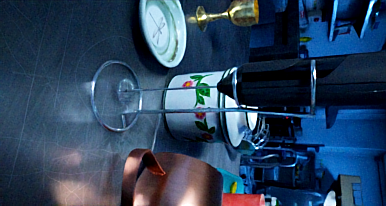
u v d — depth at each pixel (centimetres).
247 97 16.9
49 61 17.2
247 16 38.0
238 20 39.0
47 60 17.0
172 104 30.0
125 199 18.5
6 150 14.6
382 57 13.8
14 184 15.0
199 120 28.8
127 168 19.0
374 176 524.5
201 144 42.6
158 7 28.6
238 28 68.1
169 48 30.6
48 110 17.1
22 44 15.5
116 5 23.4
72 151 18.8
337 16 282.3
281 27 132.4
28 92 15.8
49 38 17.2
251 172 418.1
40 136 16.5
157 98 29.9
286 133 496.4
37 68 16.4
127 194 18.5
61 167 17.9
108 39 22.4
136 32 26.2
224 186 53.4
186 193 20.4
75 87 19.1
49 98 17.1
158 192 20.4
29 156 15.9
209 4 46.9
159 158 23.2
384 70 13.4
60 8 18.0
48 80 17.1
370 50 325.9
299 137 558.3
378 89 13.7
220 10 53.2
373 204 506.5
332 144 526.4
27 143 15.7
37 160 16.3
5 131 14.6
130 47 25.3
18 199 15.2
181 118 29.7
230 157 59.4
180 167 21.8
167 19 30.4
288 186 571.7
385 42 324.5
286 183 535.7
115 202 23.0
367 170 533.5
